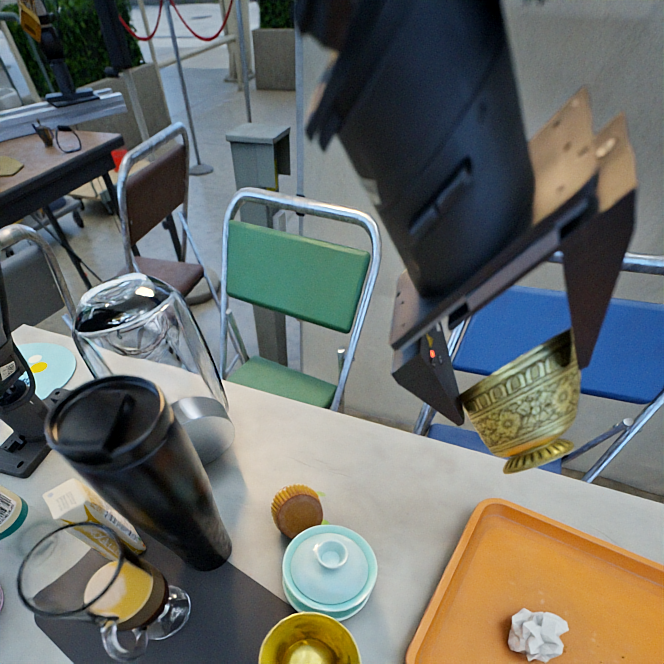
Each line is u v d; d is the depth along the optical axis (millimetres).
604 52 534
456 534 343
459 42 100
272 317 1255
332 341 1190
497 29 103
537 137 143
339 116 123
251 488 383
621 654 279
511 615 298
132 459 161
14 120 1086
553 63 562
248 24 4245
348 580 254
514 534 336
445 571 302
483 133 116
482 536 336
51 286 721
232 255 702
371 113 114
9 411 371
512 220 138
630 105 566
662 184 624
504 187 129
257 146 851
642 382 526
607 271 144
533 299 510
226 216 673
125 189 789
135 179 817
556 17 528
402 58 102
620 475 1170
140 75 3104
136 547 327
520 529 335
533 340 540
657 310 473
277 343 1354
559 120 135
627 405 961
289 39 3789
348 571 255
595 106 578
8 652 306
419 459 392
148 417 169
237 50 3969
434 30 98
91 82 2861
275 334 1315
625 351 511
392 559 333
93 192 2447
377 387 1275
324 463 395
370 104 112
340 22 99
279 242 642
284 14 3688
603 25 516
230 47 4277
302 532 287
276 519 305
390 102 110
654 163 608
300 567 264
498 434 232
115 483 171
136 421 168
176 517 214
